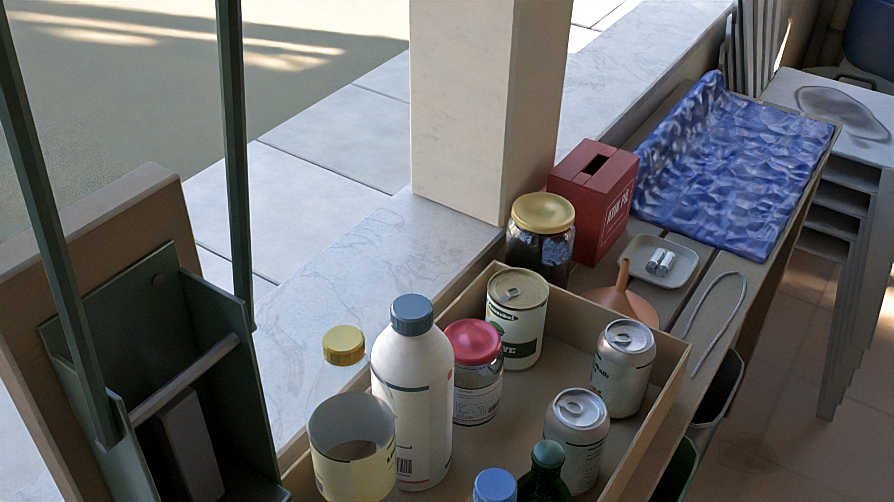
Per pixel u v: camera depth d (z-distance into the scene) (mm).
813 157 1381
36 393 456
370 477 682
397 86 3456
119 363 499
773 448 1939
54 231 331
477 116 1005
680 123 1391
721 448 1937
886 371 2148
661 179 1301
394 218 1109
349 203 2753
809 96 1902
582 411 782
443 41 972
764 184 1308
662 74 1490
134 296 489
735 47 1759
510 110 975
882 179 1667
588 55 1545
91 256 455
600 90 1428
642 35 1627
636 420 916
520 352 951
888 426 1997
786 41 2694
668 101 1548
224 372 556
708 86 1491
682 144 1380
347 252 1047
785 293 2398
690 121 1416
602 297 1024
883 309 2348
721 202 1268
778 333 2260
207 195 2777
